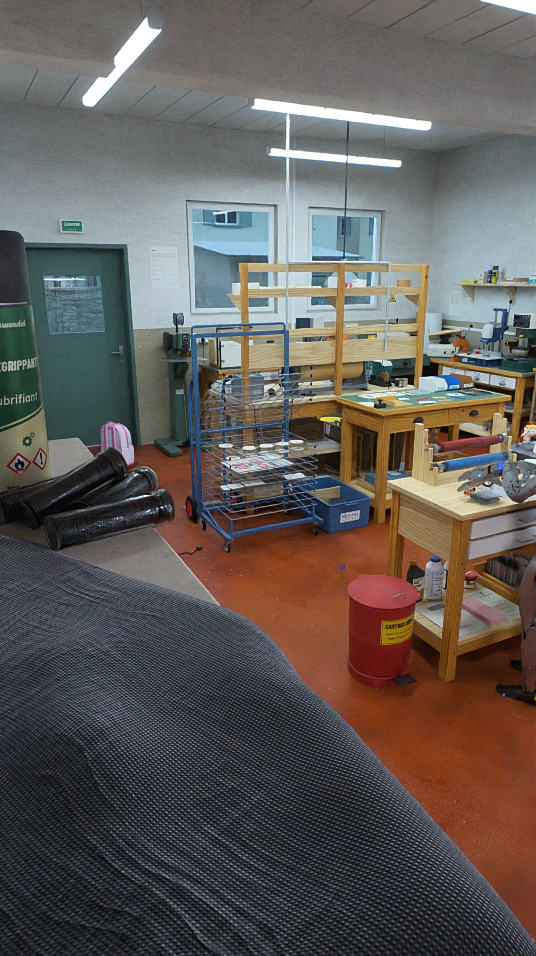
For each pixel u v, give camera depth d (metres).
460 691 2.887
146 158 6.290
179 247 6.680
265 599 3.710
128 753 0.215
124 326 6.813
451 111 4.284
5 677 0.265
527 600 2.674
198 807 0.202
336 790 0.206
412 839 0.187
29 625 0.308
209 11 3.427
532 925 1.848
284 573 4.033
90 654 0.278
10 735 0.228
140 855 0.181
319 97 3.876
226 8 3.462
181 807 0.201
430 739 2.589
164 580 0.356
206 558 4.249
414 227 7.946
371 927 0.160
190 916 0.164
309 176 7.123
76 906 0.167
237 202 6.837
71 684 0.254
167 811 0.198
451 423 4.902
